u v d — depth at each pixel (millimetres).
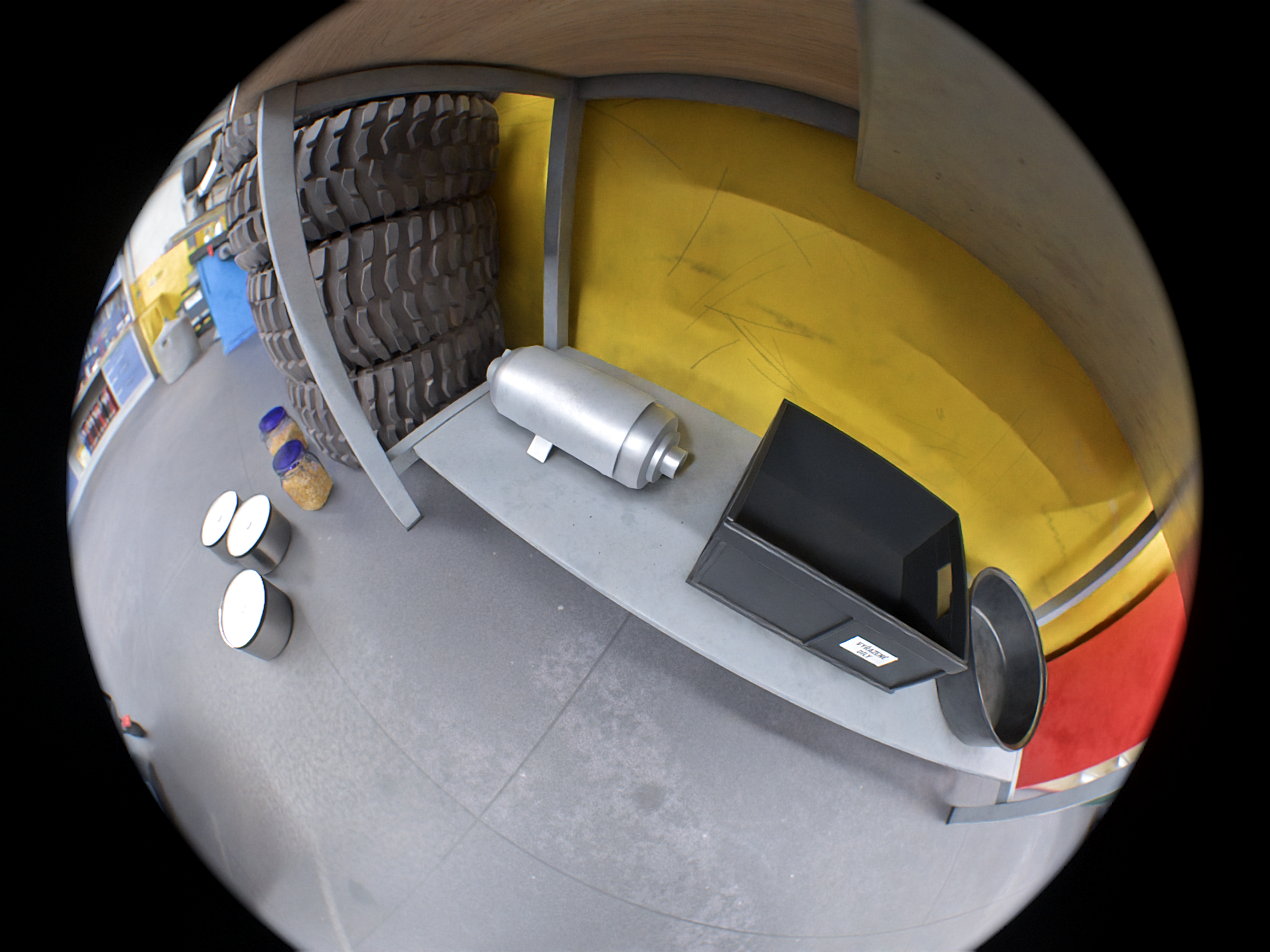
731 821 391
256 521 462
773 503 580
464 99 263
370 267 374
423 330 542
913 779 406
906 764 434
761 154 359
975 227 130
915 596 446
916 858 260
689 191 470
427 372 612
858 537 561
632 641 586
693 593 471
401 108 192
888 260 375
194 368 940
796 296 517
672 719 506
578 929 227
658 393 746
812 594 345
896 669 342
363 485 688
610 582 465
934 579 414
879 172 162
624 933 229
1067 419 267
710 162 410
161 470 469
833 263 437
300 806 221
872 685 387
